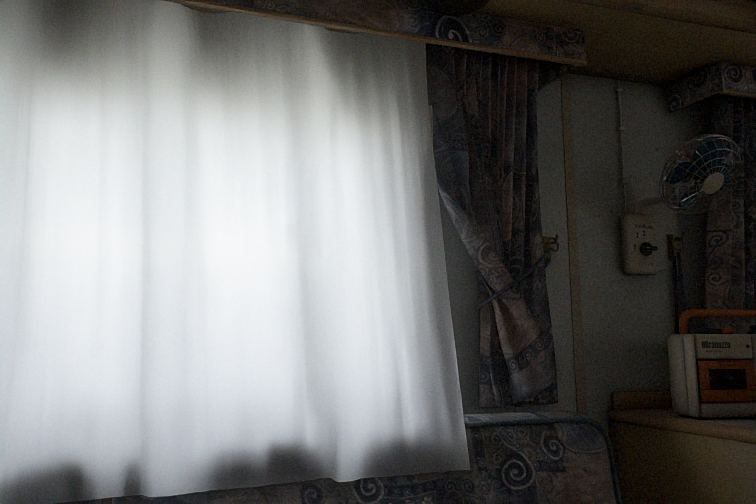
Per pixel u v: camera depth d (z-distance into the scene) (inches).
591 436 46.32
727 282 56.49
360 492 39.55
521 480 43.15
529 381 48.07
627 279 57.93
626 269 57.07
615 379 56.12
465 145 49.53
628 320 57.38
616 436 54.16
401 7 45.74
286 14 42.78
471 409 51.37
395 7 45.58
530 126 52.24
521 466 43.50
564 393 54.30
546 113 57.47
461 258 52.86
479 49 47.56
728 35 52.18
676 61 56.73
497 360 49.52
